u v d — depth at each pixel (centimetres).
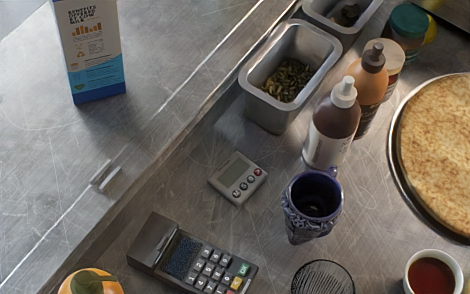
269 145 109.2
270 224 102.0
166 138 99.3
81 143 98.5
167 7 113.2
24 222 91.4
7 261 88.2
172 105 102.4
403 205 104.9
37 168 95.9
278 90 111.3
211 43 109.6
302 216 91.2
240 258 96.0
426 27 111.6
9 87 102.9
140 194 97.9
